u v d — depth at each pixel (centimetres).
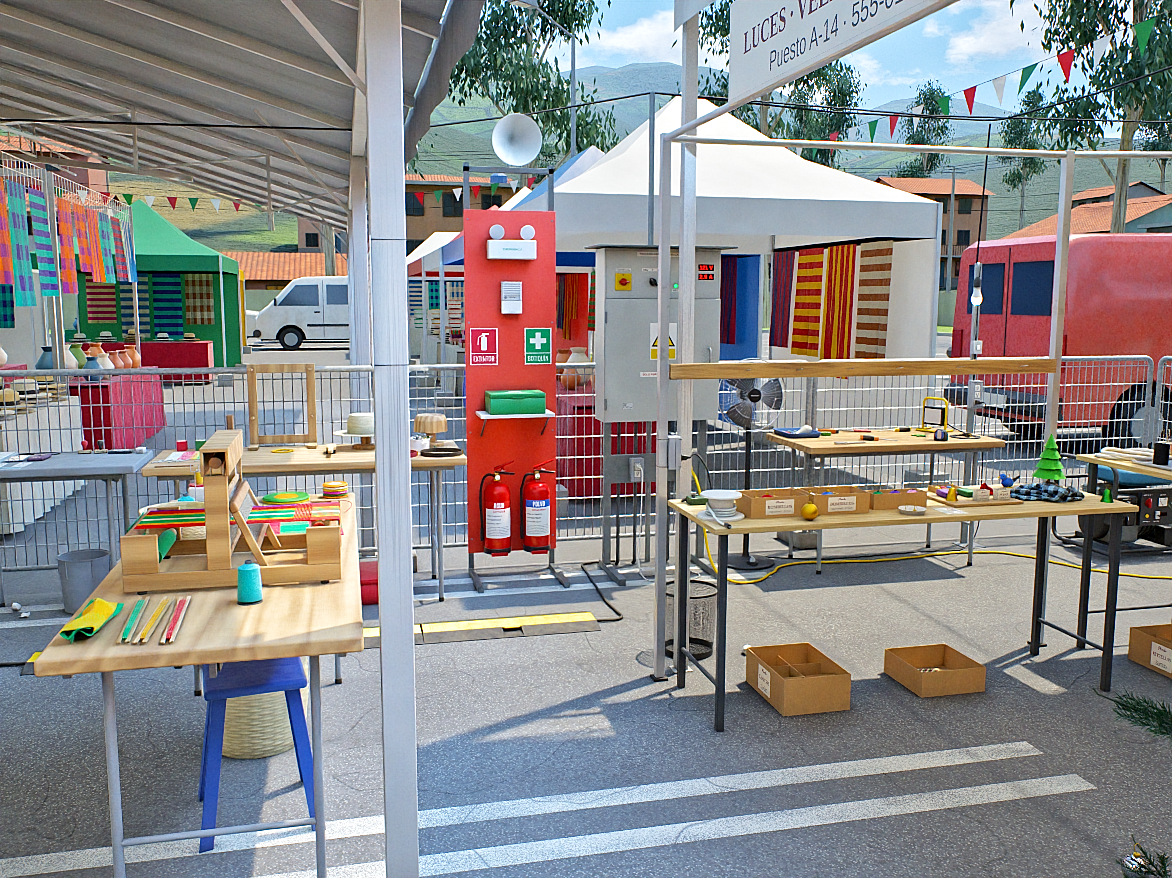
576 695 390.5
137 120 830.2
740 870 271.2
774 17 275.2
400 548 239.1
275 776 323.9
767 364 397.4
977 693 393.5
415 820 248.7
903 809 303.7
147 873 269.1
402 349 233.3
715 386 558.8
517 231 543.3
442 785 318.1
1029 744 348.3
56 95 824.8
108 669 221.3
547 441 562.2
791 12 264.9
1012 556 603.5
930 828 293.0
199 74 519.9
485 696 389.3
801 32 259.5
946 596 521.9
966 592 529.1
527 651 439.1
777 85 280.2
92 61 595.1
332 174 763.8
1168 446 407.5
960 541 635.3
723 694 356.2
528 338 552.2
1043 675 412.5
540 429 560.4
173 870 270.6
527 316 550.5
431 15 314.3
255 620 245.0
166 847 281.7
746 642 451.3
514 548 565.7
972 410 623.5
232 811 301.7
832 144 394.4
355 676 409.6
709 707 379.4
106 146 1161.2
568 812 301.6
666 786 317.7
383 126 225.9
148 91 623.5
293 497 386.9
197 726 361.5
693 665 422.8
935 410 603.3
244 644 228.2
